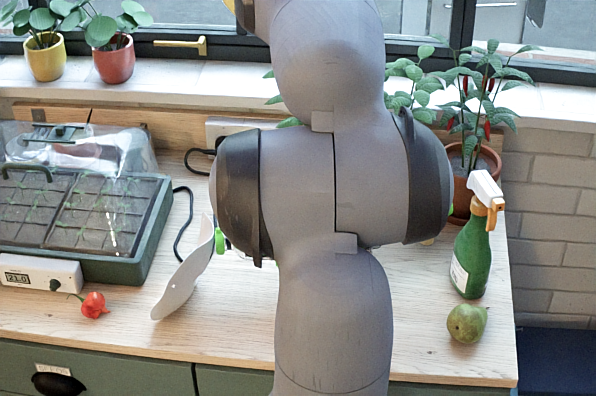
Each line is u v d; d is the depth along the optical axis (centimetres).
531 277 179.7
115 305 133.7
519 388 168.0
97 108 162.9
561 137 155.6
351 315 67.2
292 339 70.1
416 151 70.3
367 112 71.7
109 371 130.7
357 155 70.0
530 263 177.2
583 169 159.6
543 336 179.0
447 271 139.3
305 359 70.2
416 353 125.5
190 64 165.7
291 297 68.8
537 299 183.8
